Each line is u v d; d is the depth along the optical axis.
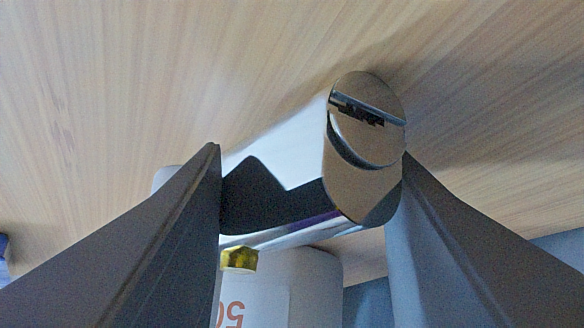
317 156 0.081
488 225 0.072
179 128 0.118
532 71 0.087
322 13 0.076
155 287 0.068
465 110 0.100
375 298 0.325
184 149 0.130
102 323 0.055
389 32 0.079
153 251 0.068
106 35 0.087
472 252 0.066
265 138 0.099
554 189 0.135
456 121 0.105
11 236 0.244
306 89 0.097
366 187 0.083
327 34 0.081
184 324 0.082
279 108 0.105
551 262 0.064
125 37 0.087
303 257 0.211
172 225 0.074
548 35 0.078
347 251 0.224
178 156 0.135
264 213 0.093
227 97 0.103
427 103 0.099
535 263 0.064
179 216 0.077
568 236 0.195
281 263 0.207
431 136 0.112
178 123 0.116
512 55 0.083
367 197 0.083
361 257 0.232
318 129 0.083
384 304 0.313
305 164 0.083
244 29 0.082
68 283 0.061
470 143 0.114
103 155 0.139
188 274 0.083
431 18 0.076
